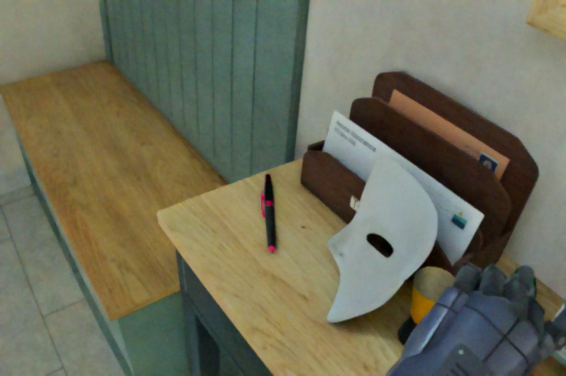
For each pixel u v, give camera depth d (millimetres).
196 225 606
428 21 588
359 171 617
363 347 491
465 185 547
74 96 1480
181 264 664
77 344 1341
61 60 1675
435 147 565
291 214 638
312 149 654
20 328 1356
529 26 485
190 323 742
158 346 1023
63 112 1402
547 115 505
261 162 1035
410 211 529
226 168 1189
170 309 977
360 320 517
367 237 606
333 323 511
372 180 552
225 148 1155
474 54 553
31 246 1608
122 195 1137
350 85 749
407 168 558
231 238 594
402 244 522
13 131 1706
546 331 341
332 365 472
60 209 1081
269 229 596
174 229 597
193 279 642
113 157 1249
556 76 481
